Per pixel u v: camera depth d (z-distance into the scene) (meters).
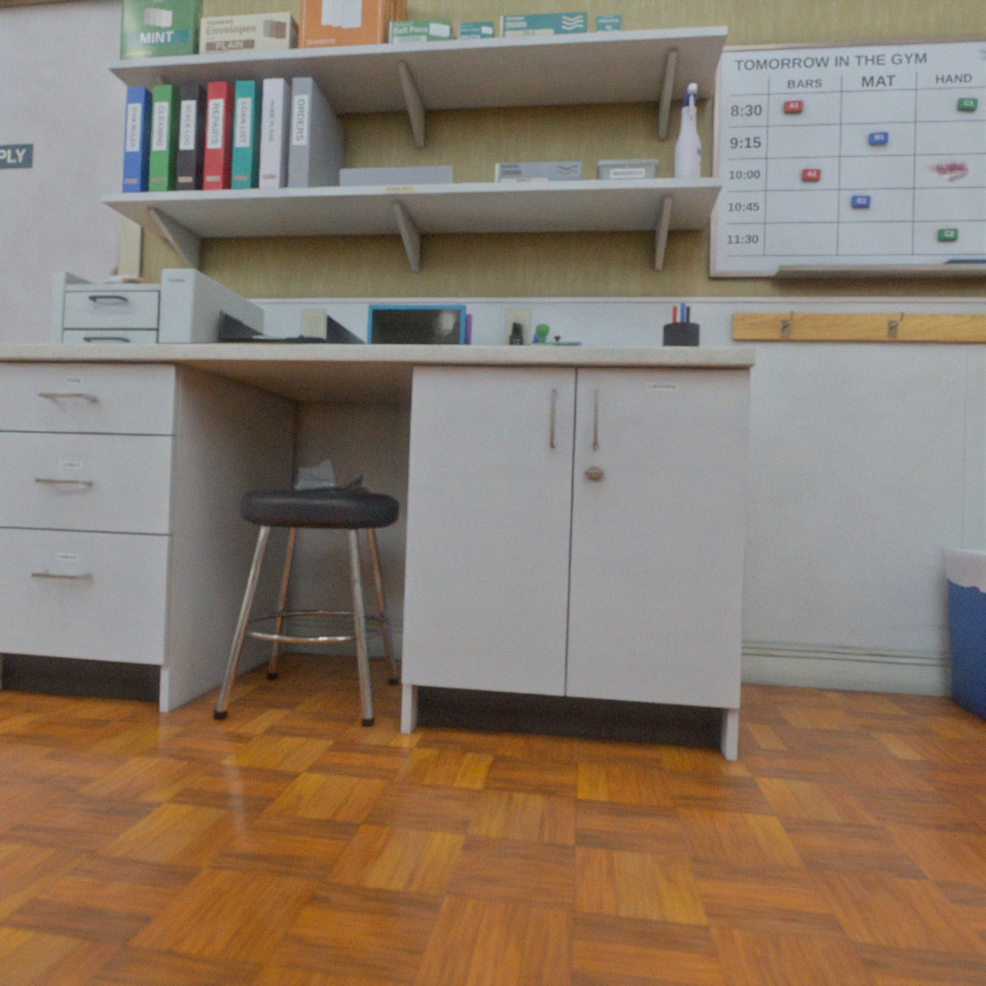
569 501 1.316
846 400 1.827
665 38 1.647
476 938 0.746
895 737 1.445
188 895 0.804
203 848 0.910
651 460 1.296
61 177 2.263
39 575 1.420
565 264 1.940
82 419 1.456
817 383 1.838
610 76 1.806
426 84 1.872
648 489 1.296
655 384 1.296
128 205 1.858
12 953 0.692
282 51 1.775
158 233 2.062
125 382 1.443
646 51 1.698
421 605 1.352
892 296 1.822
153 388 1.434
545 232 1.949
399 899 0.813
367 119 2.023
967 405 1.787
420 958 0.711
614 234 1.923
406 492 1.985
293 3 2.059
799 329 1.830
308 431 2.027
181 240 1.992
